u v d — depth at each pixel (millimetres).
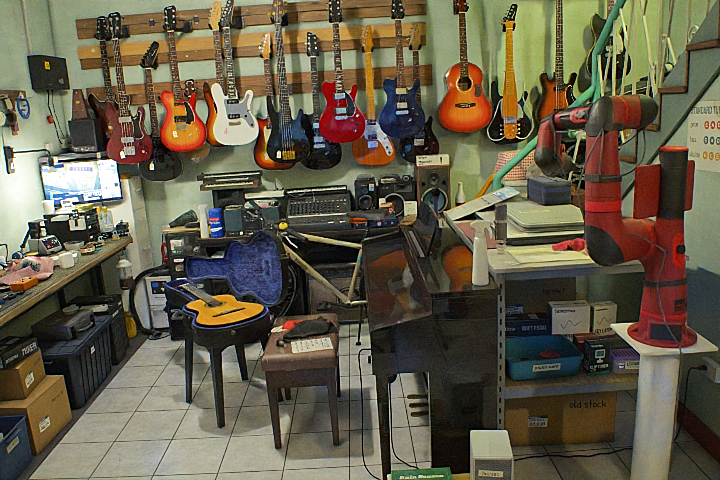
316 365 2665
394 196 4344
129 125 4011
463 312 2082
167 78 4332
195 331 2886
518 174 3975
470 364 2129
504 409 2641
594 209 1719
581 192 3170
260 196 4265
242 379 3528
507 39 4066
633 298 3199
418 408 3086
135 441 2918
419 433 2850
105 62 4183
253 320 2931
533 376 2420
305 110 4398
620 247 1719
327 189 4375
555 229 2613
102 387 3525
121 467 2699
